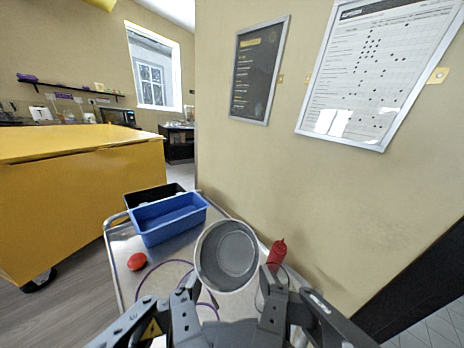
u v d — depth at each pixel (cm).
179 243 62.0
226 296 47.0
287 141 51.4
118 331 6.9
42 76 198.6
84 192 109.0
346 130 38.5
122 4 222.3
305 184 50.4
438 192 30.5
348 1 32.3
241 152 68.9
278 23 43.7
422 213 32.8
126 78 258.4
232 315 42.9
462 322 126.7
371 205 38.9
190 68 325.6
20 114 198.4
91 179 111.2
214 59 67.3
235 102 63.5
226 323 7.6
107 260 128.8
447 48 26.1
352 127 37.5
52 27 189.4
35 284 100.8
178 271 51.7
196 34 72.0
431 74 27.7
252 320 7.7
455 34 24.6
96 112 249.0
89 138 120.5
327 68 38.3
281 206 59.8
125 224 63.9
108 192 125.8
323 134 41.8
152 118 312.2
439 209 30.9
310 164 47.7
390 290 39.3
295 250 60.0
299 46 42.1
